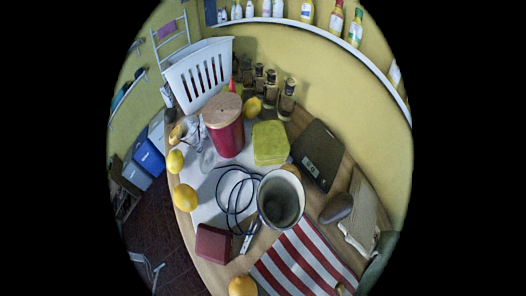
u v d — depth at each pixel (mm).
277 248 205
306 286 151
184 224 216
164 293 364
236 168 298
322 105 365
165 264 599
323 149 318
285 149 272
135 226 661
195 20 720
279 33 335
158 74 767
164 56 707
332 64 249
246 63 407
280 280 166
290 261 189
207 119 220
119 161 537
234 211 247
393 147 142
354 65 185
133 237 544
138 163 810
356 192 240
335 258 173
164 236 789
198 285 612
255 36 433
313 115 426
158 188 1076
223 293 145
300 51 319
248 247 208
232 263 187
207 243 180
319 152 312
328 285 139
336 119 337
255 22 375
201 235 186
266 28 360
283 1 222
